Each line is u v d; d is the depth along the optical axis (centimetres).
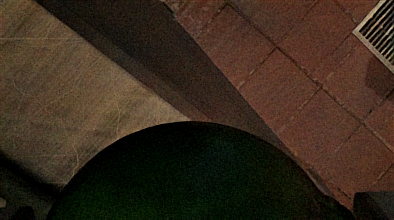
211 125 11.9
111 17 38.4
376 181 155.4
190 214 9.9
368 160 152.5
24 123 27.7
